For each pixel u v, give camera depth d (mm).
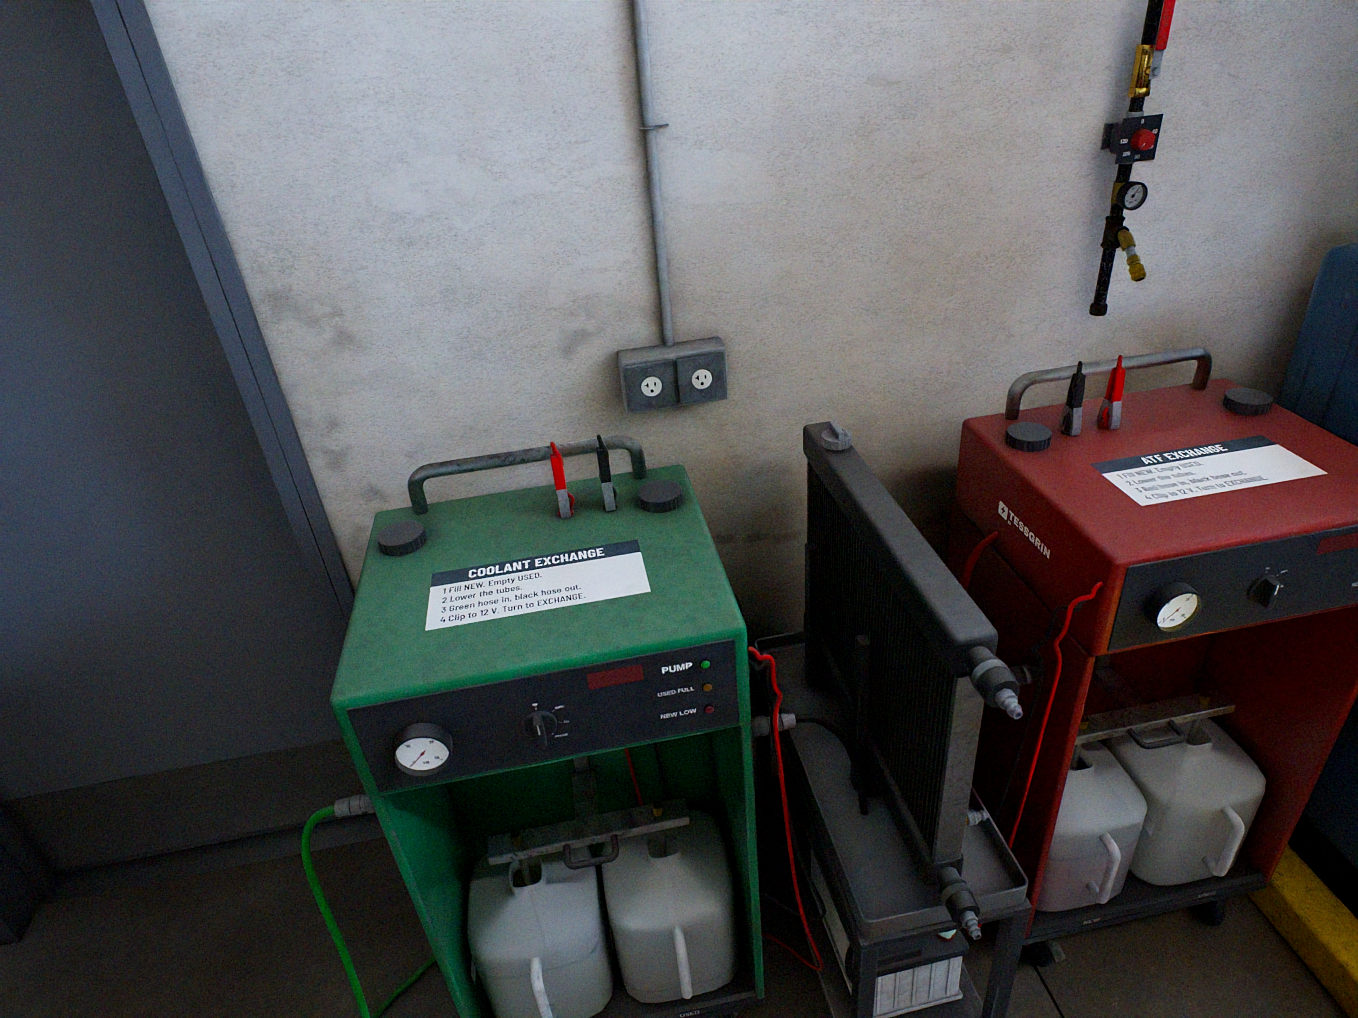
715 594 1124
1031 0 1300
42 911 1985
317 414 1432
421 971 1770
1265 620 1232
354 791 2089
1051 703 1271
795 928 1804
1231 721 1665
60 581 1667
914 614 1100
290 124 1209
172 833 2053
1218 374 1725
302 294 1329
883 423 1642
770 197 1382
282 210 1264
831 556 1483
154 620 1749
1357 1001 1541
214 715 1898
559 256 1370
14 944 1918
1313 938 1620
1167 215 1525
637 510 1318
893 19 1279
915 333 1555
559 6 1194
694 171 1340
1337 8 1390
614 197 1339
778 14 1248
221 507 1649
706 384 1462
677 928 1422
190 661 1815
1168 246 1557
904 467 1703
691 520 1282
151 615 1742
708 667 1084
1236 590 1188
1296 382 1598
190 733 1912
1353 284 1453
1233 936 1716
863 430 1642
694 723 1131
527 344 1435
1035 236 1500
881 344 1554
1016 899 1258
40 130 1286
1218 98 1431
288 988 1781
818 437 1443
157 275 1418
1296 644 1477
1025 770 1470
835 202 1405
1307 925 1632
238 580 1736
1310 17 1390
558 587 1164
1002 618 1463
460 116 1242
